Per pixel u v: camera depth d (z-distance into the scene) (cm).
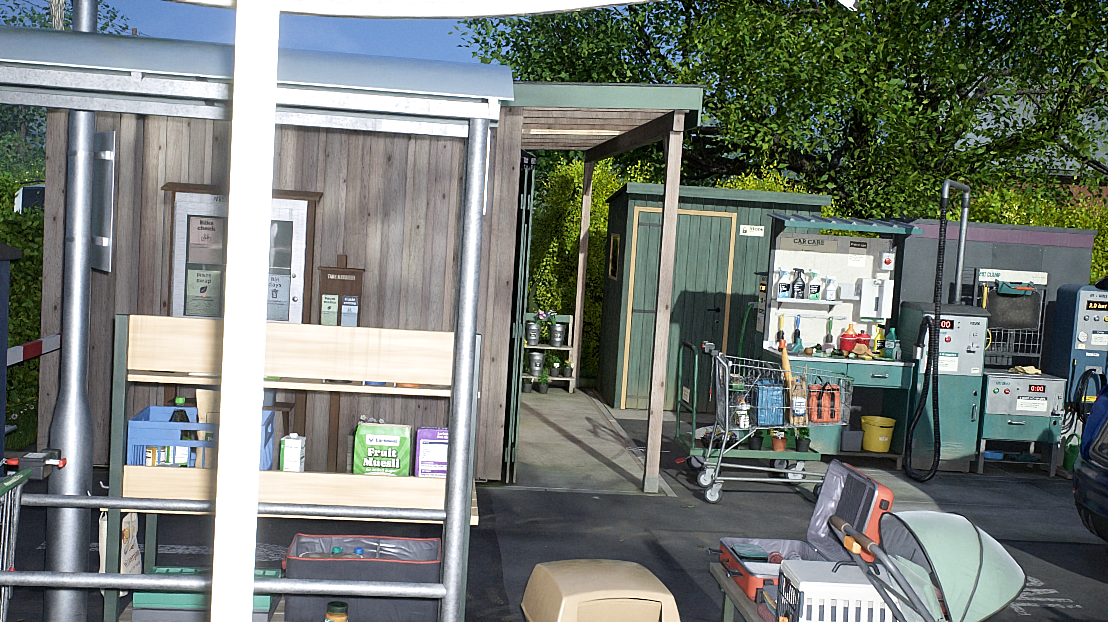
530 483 847.0
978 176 1643.9
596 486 851.1
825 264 1027.9
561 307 1397.6
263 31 110.3
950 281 1058.5
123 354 398.4
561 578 383.8
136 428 422.5
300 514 390.9
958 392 988.6
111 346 800.3
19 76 294.8
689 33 1897.5
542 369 1309.4
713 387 1223.4
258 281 112.5
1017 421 995.3
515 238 820.2
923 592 339.2
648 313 1211.0
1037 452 1060.5
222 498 113.8
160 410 454.0
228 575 114.1
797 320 1023.9
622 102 806.8
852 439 988.4
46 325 796.8
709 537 732.5
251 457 113.9
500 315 823.5
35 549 623.3
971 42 1758.6
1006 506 878.0
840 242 1027.4
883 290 1021.0
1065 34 1708.7
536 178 2026.2
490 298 820.5
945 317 982.2
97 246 451.0
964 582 334.5
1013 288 1005.8
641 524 753.4
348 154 805.1
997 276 1025.3
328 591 312.6
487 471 831.9
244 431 113.2
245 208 111.4
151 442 423.3
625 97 806.7
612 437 1050.3
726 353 1222.0
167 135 793.5
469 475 412.4
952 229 1054.9
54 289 795.3
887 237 1093.9
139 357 401.0
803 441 898.6
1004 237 1059.8
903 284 1054.9
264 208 112.2
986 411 992.1
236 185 111.5
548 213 1441.4
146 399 806.7
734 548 495.3
